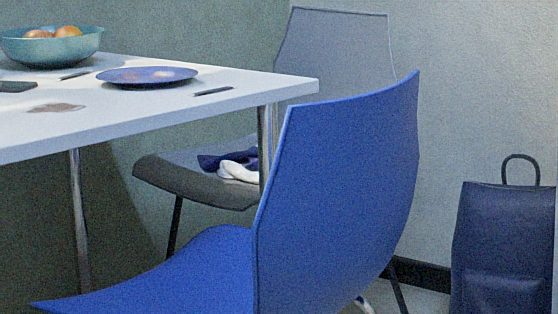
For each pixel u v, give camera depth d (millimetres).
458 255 2341
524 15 2467
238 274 1553
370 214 1341
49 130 1315
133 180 2376
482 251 2317
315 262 1240
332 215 1251
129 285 1479
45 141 1269
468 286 2301
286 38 2448
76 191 2098
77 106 1490
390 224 1418
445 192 2657
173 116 1481
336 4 2759
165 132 2461
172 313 1382
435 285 2700
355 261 1329
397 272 2760
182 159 2224
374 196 1342
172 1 2441
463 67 2576
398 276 2761
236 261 1596
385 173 1362
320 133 1194
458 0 2557
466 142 2602
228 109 1588
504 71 2517
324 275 1266
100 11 2238
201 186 2067
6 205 2039
